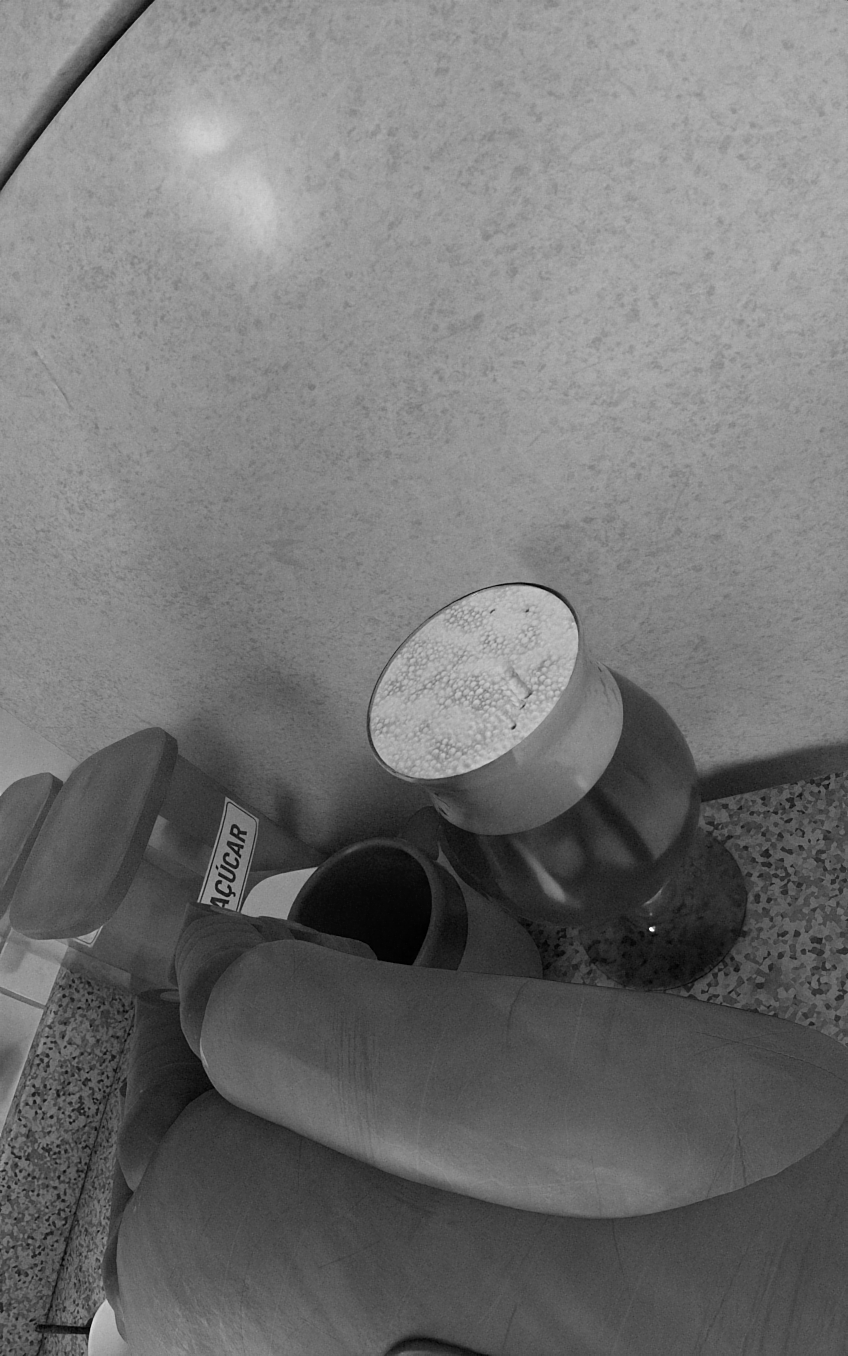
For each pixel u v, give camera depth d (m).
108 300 0.176
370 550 0.246
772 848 0.266
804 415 0.171
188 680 0.333
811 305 0.145
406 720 0.177
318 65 0.119
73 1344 0.268
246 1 0.107
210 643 0.306
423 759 0.163
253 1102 0.053
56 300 0.176
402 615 0.271
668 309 0.157
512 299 0.164
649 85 0.113
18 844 0.321
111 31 0.114
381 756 0.174
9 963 0.391
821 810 0.261
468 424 0.198
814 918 0.235
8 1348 0.259
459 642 0.185
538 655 0.162
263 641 0.299
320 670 0.309
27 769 0.449
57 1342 0.274
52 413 0.212
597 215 0.141
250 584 0.270
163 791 0.266
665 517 0.212
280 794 0.419
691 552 0.221
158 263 0.166
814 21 0.090
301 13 0.109
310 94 0.125
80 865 0.256
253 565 0.261
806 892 0.244
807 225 0.129
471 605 0.193
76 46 0.114
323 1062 0.050
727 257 0.142
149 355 0.191
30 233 0.158
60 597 0.296
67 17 0.108
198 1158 0.051
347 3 0.107
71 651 0.331
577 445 0.197
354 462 0.216
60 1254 0.320
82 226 0.156
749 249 0.138
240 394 0.200
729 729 0.295
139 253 0.163
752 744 0.301
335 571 0.257
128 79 0.122
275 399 0.200
